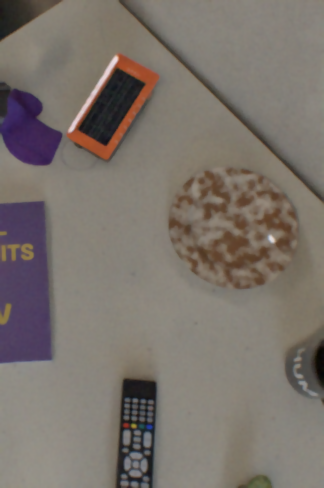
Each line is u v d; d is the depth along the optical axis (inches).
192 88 35.73
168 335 30.82
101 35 36.98
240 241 32.32
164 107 35.29
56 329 30.90
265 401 29.74
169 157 34.20
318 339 28.12
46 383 30.00
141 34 37.01
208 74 36.09
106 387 29.94
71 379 30.07
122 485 27.63
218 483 28.48
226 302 31.40
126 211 33.09
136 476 27.76
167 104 35.36
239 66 32.98
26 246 31.53
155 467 28.71
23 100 35.28
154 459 28.82
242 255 32.06
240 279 31.17
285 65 29.76
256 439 29.14
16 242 31.60
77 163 34.06
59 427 29.30
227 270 31.42
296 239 31.84
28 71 36.10
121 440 28.34
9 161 34.09
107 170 33.92
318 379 26.47
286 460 28.82
